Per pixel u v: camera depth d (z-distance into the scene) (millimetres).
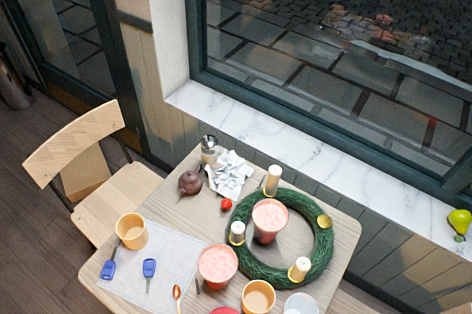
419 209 1092
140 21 1124
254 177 1039
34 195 1781
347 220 948
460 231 1011
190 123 1402
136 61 1320
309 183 1200
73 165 1829
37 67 2070
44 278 1484
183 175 956
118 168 1933
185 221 929
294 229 925
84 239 1629
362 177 1175
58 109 2246
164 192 989
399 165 1143
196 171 990
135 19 1132
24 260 1534
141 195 1297
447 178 1054
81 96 1938
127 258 848
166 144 1677
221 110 1374
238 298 794
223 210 958
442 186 1071
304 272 716
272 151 1240
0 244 1579
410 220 1063
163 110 1461
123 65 1388
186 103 1395
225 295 798
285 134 1300
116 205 1261
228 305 782
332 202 1195
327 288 816
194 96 1426
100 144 2049
